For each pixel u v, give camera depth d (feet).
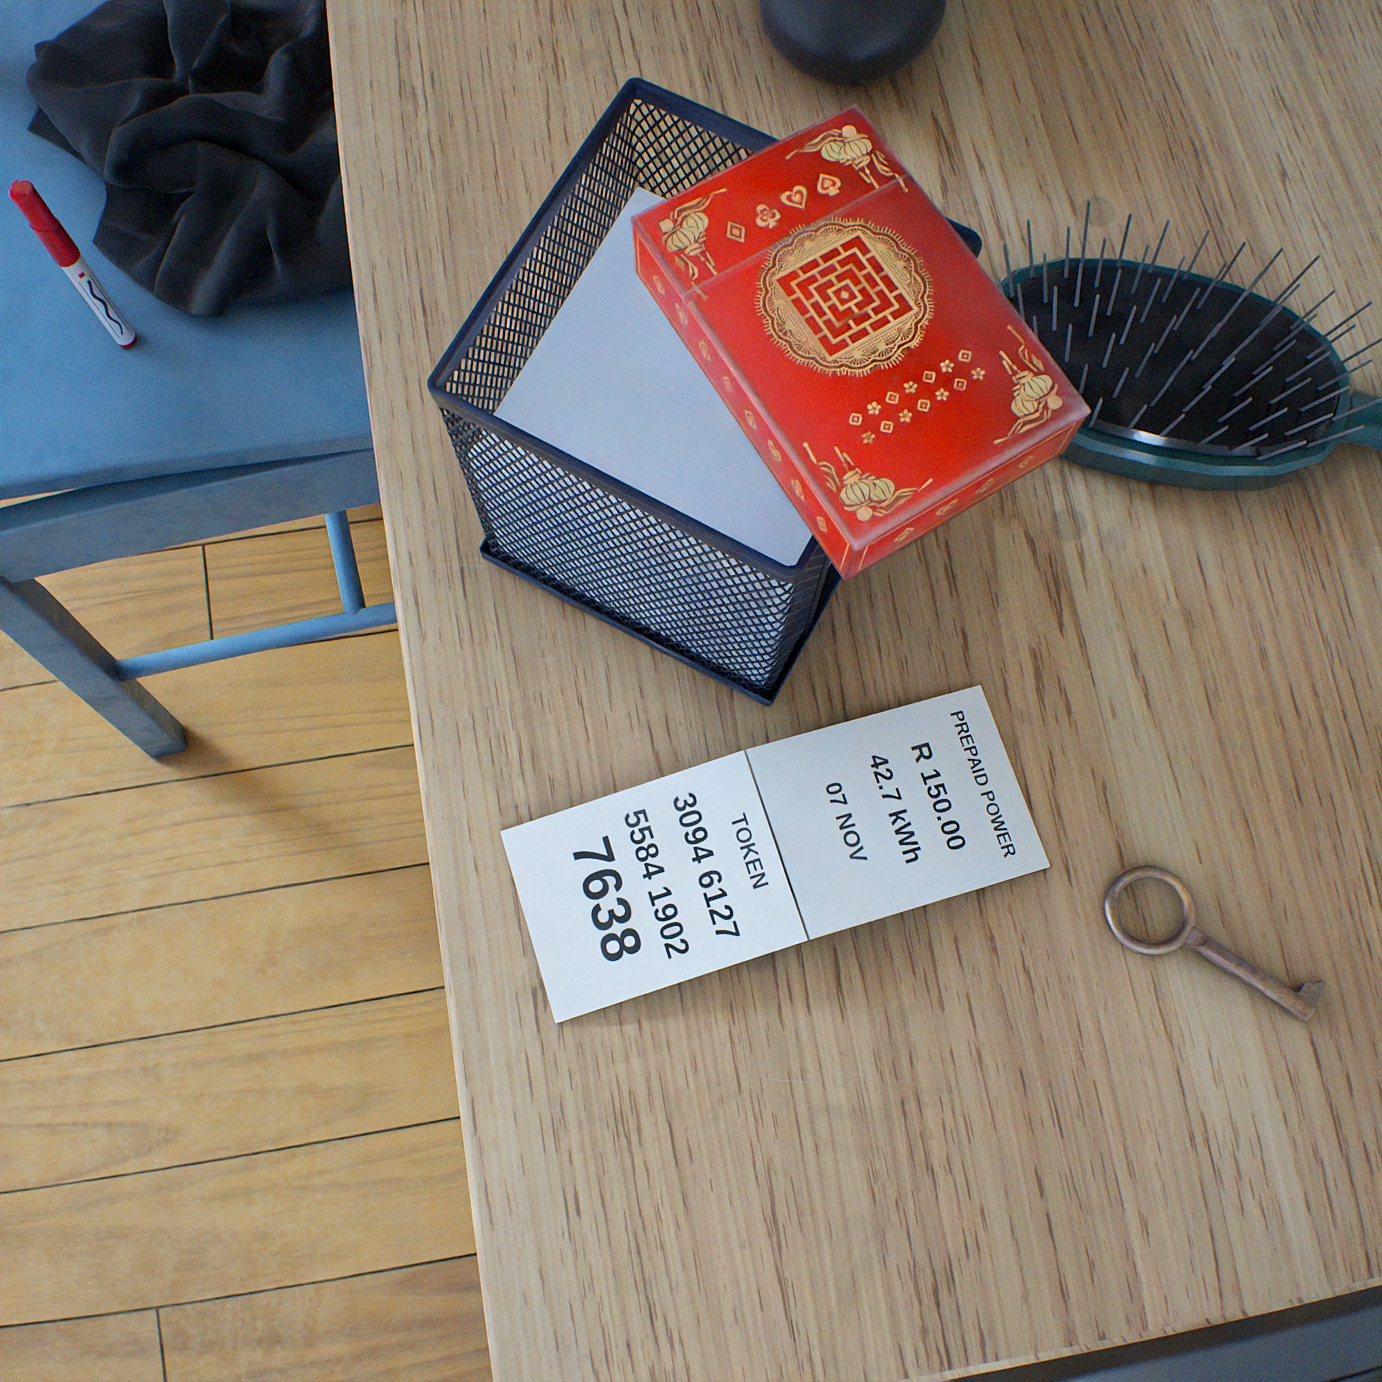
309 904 3.602
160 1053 3.508
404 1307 3.375
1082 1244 1.082
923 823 1.143
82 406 2.312
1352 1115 1.108
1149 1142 1.101
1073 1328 1.068
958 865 1.137
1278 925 1.144
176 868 3.619
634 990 1.109
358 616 3.171
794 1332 1.064
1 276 2.372
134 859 3.623
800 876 1.114
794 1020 1.119
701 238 0.865
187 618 3.781
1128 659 1.196
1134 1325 1.069
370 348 1.254
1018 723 1.181
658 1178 1.089
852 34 1.242
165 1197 3.426
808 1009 1.122
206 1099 3.483
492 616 1.197
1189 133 1.326
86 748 3.690
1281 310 1.227
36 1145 3.449
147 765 3.682
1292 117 1.335
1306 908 1.148
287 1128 3.470
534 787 1.162
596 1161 1.091
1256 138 1.327
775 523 1.010
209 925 3.585
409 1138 3.468
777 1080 1.108
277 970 3.561
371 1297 3.380
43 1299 3.361
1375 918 1.146
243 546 3.832
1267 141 1.326
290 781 3.678
